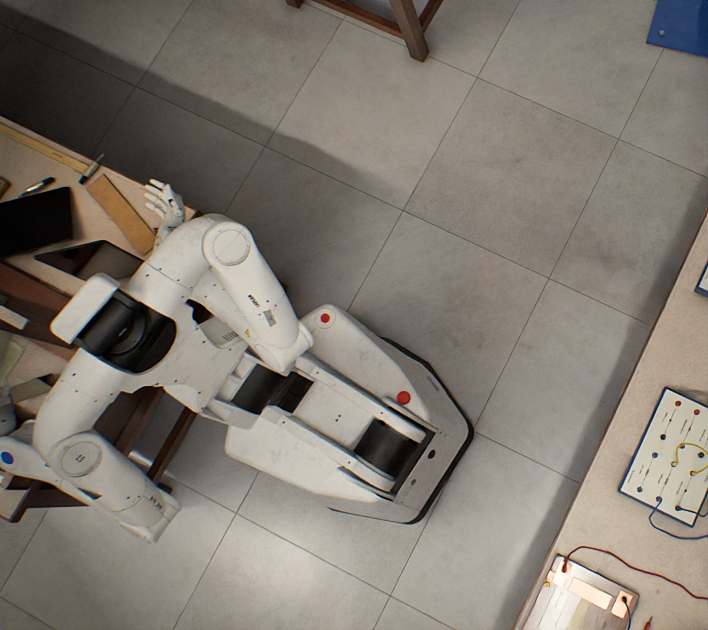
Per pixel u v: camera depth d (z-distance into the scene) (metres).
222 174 3.022
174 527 2.709
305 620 2.631
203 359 1.645
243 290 1.549
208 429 2.789
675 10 3.151
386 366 2.453
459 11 3.177
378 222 2.966
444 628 2.619
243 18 3.185
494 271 2.914
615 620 1.808
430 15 3.024
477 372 2.825
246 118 3.078
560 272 2.909
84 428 1.436
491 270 2.915
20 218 2.109
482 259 2.926
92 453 1.455
